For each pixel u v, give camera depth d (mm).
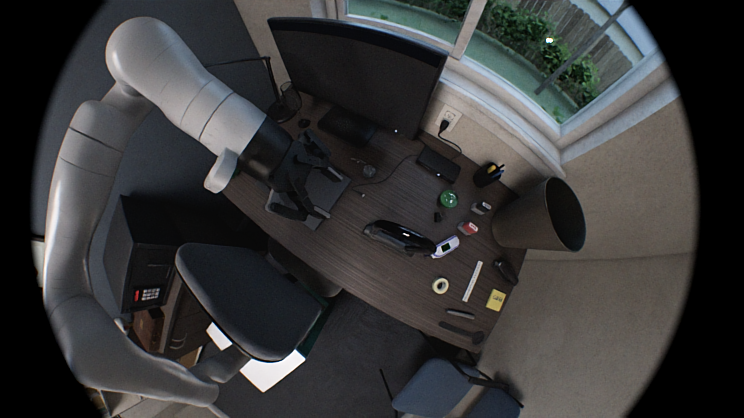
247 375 439
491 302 523
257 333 294
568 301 521
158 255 408
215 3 277
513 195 627
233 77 643
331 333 1143
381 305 540
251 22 455
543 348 496
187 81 88
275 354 274
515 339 717
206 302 269
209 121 120
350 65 387
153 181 505
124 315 368
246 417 837
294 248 580
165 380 85
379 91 431
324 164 271
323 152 270
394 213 608
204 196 888
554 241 311
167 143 506
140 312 376
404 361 1084
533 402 309
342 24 272
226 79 615
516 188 605
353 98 513
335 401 979
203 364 254
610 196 250
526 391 392
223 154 137
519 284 983
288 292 588
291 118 699
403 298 544
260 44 594
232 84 666
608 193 253
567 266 642
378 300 543
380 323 1165
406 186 630
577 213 327
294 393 984
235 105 134
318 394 994
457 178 639
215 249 456
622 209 221
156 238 409
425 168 647
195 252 355
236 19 417
